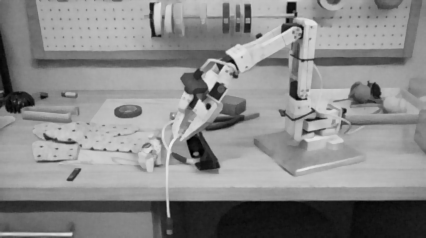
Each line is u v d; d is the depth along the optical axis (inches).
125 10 45.61
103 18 45.98
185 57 47.42
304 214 44.76
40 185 29.54
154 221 32.31
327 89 45.62
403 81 49.41
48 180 30.18
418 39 47.45
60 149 33.85
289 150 33.18
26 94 43.27
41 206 30.97
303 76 30.26
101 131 37.44
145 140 35.39
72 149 34.03
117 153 33.98
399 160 32.56
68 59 47.76
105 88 50.19
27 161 32.96
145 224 31.50
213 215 56.61
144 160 30.55
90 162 32.56
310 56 29.79
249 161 32.66
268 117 41.26
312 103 44.45
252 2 45.12
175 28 42.38
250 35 46.51
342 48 46.96
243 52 28.39
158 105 44.53
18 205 30.96
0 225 31.70
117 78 49.68
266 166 31.87
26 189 29.49
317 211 45.25
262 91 48.91
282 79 49.48
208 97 29.08
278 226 42.85
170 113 39.93
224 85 28.60
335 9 43.21
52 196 29.69
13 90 50.44
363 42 46.67
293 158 31.89
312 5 45.17
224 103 41.52
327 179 29.97
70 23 46.23
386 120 38.86
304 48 29.43
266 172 31.01
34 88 50.30
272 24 46.01
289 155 32.37
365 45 46.80
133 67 49.13
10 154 34.12
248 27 42.31
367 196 29.38
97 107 44.33
